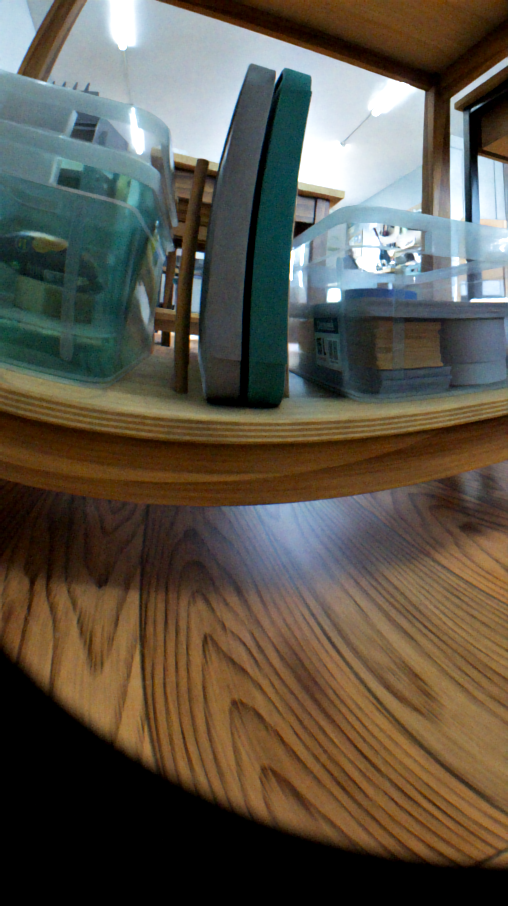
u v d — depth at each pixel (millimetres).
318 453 228
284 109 302
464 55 840
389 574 236
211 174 1444
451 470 289
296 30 694
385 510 374
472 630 166
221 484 173
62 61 2410
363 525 327
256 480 190
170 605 110
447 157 845
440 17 737
